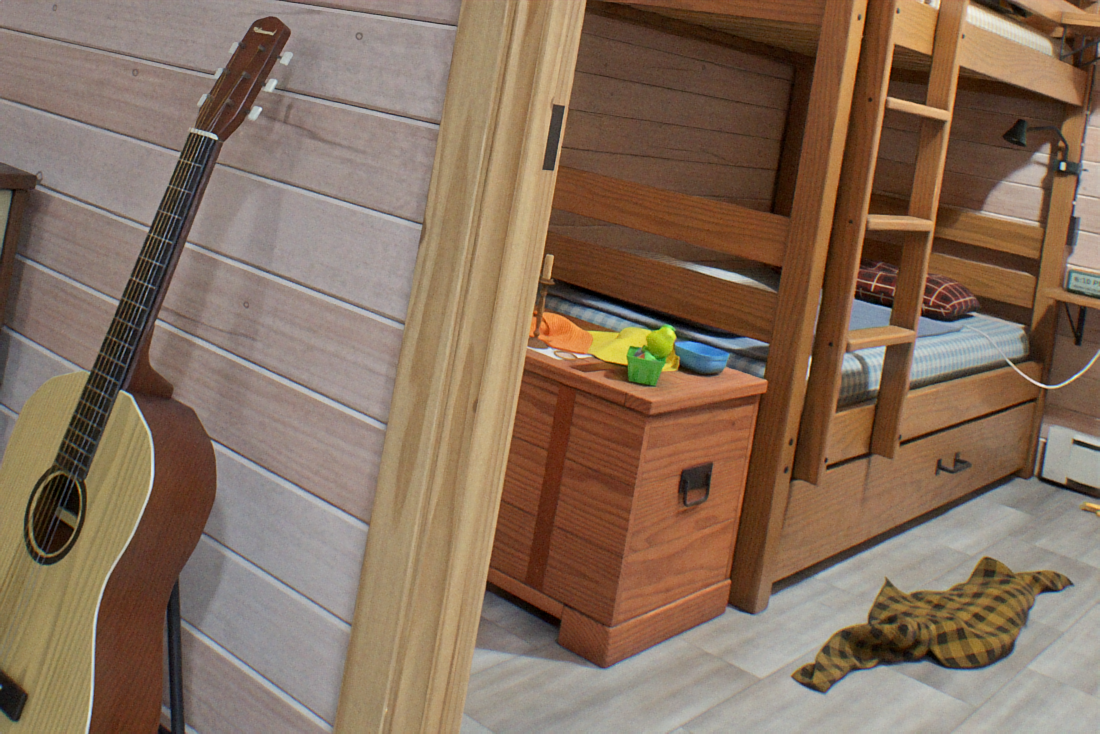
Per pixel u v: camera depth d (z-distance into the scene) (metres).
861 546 3.122
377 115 1.525
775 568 2.654
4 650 1.366
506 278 1.416
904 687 2.344
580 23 1.502
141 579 1.351
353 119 1.550
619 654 2.250
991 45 3.359
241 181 1.673
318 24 1.620
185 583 1.623
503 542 2.410
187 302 1.709
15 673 1.341
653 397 2.261
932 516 3.477
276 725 1.477
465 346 1.389
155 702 1.323
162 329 1.736
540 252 1.487
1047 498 3.865
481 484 1.418
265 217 1.630
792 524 2.696
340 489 1.468
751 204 4.700
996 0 3.516
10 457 1.491
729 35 4.279
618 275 2.940
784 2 2.766
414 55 1.498
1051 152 4.240
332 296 1.541
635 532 2.261
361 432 1.460
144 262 1.478
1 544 1.439
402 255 1.461
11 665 1.350
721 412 2.465
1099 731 2.284
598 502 2.285
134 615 1.344
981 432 3.648
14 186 1.900
